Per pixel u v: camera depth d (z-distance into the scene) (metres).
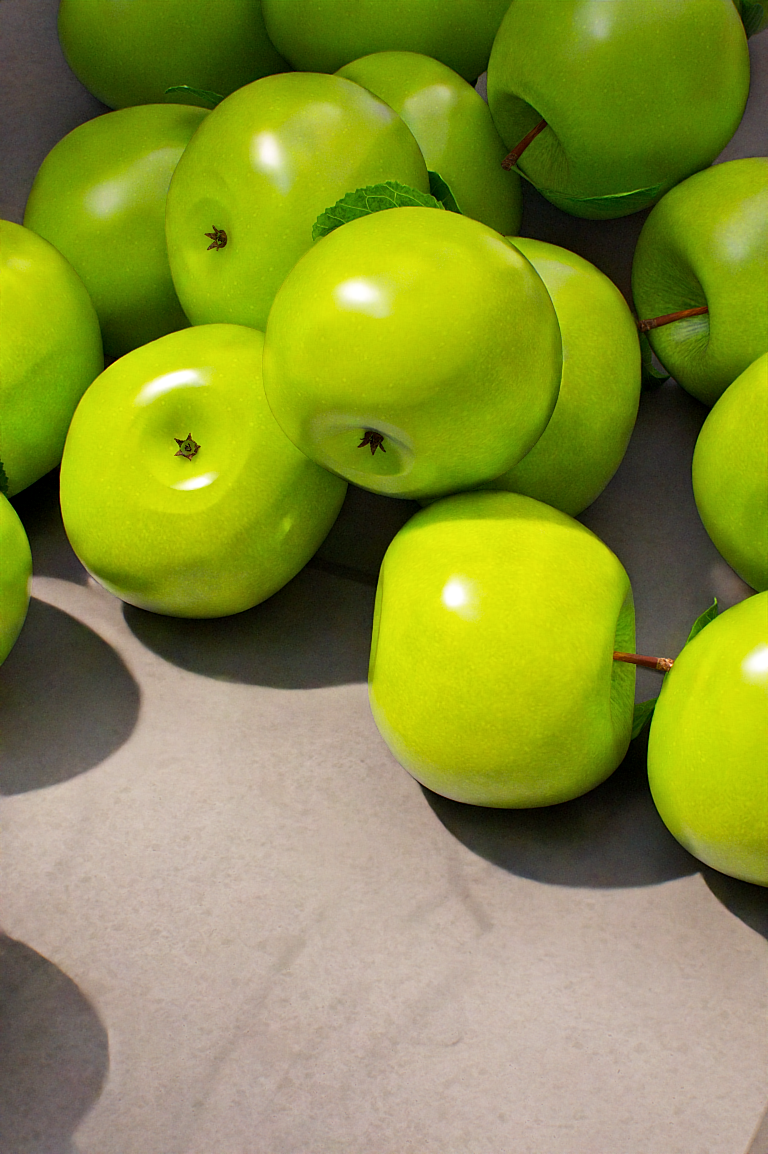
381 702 0.751
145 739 0.800
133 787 0.787
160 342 0.802
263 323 0.817
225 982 0.737
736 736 0.711
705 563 0.848
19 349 0.816
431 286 0.727
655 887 0.758
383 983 0.736
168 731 0.802
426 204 0.792
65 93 1.032
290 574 0.808
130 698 0.811
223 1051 0.721
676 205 0.860
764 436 0.793
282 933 0.749
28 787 0.787
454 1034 0.724
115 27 0.961
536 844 0.770
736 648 0.718
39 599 0.841
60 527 0.864
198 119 0.888
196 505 0.783
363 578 0.846
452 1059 0.718
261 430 0.783
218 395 0.784
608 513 0.865
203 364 0.788
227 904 0.756
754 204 0.846
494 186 0.891
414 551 0.750
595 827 0.774
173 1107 0.709
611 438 0.819
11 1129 0.705
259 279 0.811
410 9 0.921
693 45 0.849
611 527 0.860
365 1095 0.711
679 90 0.851
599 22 0.847
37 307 0.819
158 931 0.750
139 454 0.787
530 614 0.730
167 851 0.770
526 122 0.887
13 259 0.824
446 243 0.738
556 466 0.813
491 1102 0.709
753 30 1.009
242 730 0.802
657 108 0.851
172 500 0.784
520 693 0.729
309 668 0.819
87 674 0.819
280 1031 0.725
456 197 0.884
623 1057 0.718
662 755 0.731
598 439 0.815
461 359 0.727
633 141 0.855
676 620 0.831
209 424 0.786
